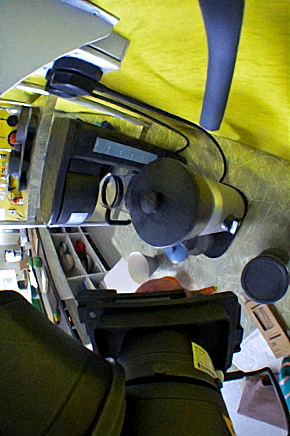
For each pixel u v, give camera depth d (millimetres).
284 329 243
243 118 212
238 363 313
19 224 559
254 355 288
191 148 477
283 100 110
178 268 504
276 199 301
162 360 59
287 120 140
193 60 125
